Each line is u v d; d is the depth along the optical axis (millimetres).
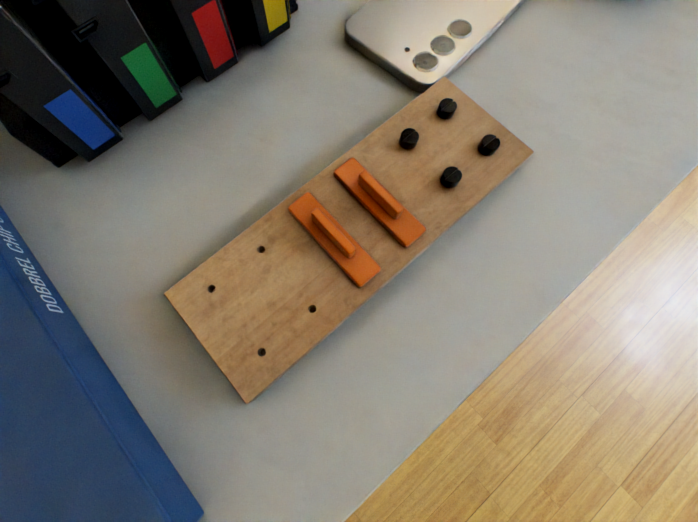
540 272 200
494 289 198
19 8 213
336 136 226
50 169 222
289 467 175
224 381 186
